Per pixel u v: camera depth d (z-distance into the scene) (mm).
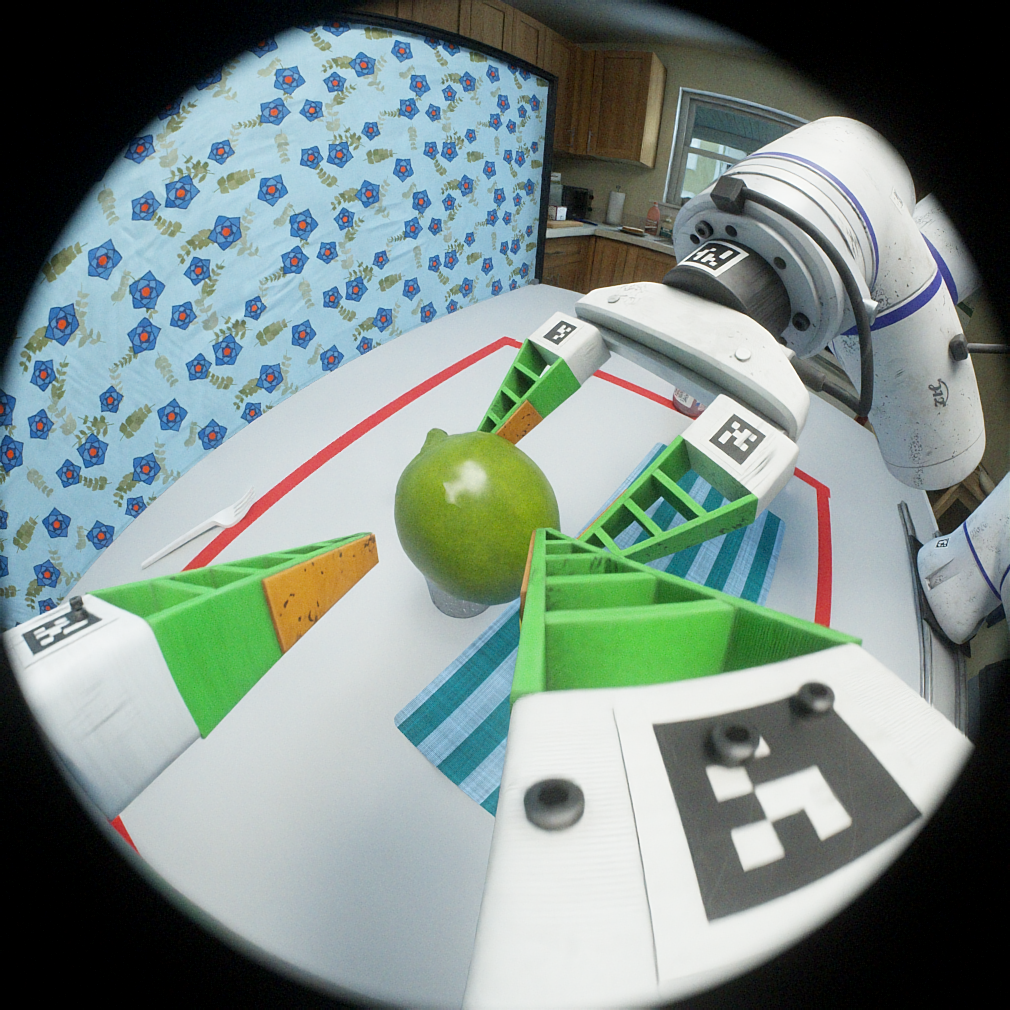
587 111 1140
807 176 67
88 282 154
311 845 166
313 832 174
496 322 746
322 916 121
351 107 281
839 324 94
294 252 399
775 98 635
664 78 872
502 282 871
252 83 145
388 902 144
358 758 225
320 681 263
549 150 644
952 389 84
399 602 321
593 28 675
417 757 231
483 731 249
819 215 70
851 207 64
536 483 117
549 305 846
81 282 145
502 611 321
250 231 318
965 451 92
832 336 98
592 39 804
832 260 63
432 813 202
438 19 395
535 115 542
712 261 101
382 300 603
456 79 348
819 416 616
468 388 555
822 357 1121
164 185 167
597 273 1658
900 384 112
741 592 333
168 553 325
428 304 709
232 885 115
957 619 215
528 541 112
